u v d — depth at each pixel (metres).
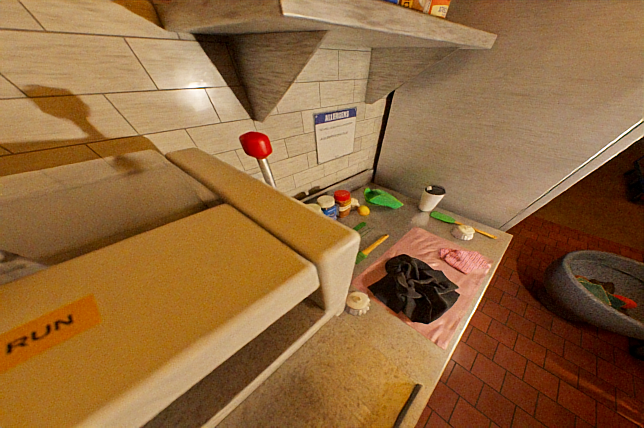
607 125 0.470
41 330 0.109
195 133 0.408
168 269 0.143
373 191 0.929
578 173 0.558
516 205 0.715
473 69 0.550
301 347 0.370
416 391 0.317
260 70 0.349
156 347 0.105
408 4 0.359
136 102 0.324
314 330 0.359
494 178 0.701
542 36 0.444
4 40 0.225
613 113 0.453
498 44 0.492
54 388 0.091
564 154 0.549
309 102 0.543
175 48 0.316
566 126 0.512
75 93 0.279
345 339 0.382
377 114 0.784
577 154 0.533
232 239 0.167
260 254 0.155
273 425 0.291
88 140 0.315
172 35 0.305
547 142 0.554
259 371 0.268
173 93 0.347
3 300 0.122
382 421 0.297
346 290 0.315
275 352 0.286
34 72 0.249
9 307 0.119
